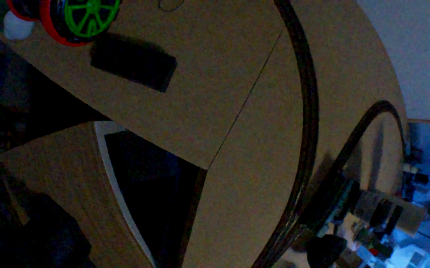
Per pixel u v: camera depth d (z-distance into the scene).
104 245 0.203
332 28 0.206
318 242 0.237
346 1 0.211
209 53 0.172
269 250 0.229
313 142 0.215
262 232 0.226
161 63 0.139
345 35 0.216
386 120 0.297
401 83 0.313
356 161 0.264
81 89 0.143
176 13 0.155
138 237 0.241
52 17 0.052
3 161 0.119
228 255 0.220
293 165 0.217
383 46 0.270
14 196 0.133
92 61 0.121
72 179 0.179
